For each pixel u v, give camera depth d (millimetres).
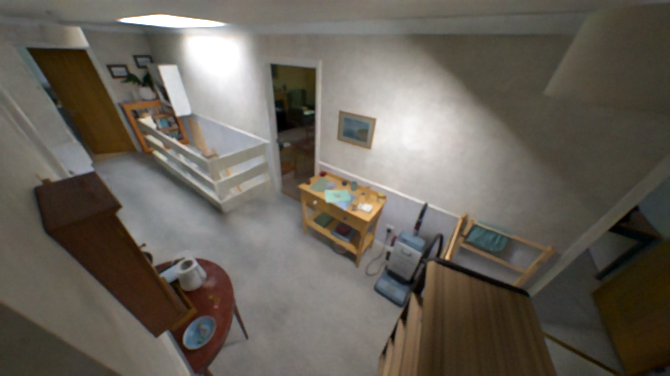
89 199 607
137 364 502
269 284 2184
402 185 2055
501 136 1429
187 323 1188
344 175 2470
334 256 2517
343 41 1808
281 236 2748
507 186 1530
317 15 1501
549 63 1165
